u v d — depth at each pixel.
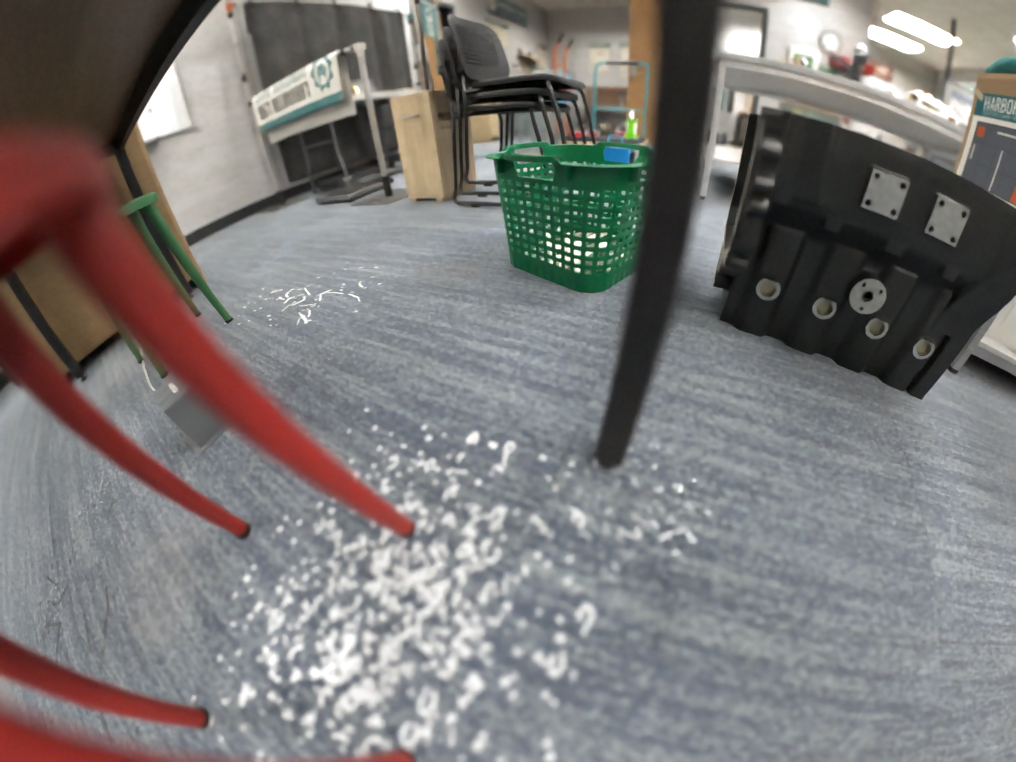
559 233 0.715
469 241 1.101
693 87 0.143
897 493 0.322
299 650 0.269
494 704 0.239
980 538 0.212
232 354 0.709
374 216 1.522
